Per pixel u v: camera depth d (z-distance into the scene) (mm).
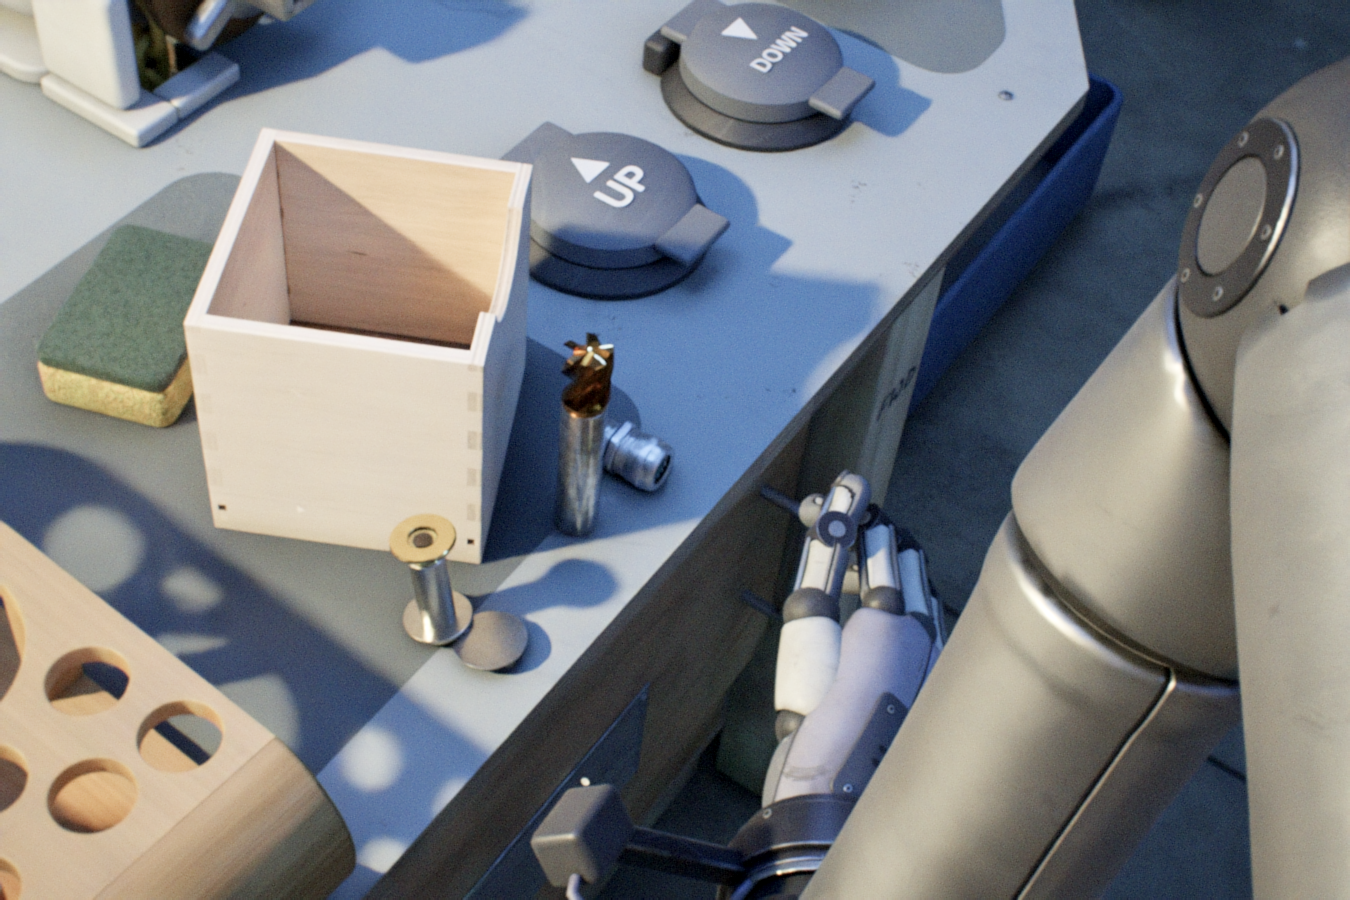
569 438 808
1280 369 319
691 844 553
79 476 854
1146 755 414
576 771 1241
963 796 434
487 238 855
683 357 938
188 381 882
